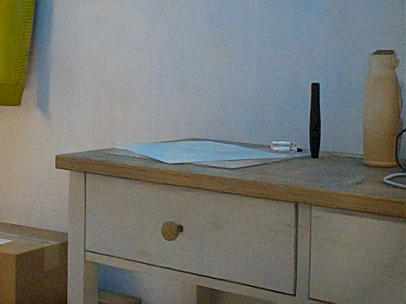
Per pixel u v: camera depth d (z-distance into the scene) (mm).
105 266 2057
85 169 1536
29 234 1980
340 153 1650
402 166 1431
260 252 1344
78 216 1574
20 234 1979
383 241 1221
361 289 1243
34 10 2144
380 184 1303
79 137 2097
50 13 2146
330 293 1273
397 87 1481
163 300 1954
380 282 1226
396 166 1482
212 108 1861
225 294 1853
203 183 1383
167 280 1946
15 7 2072
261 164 1492
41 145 2176
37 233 1991
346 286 1257
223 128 1845
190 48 1892
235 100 1825
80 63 2089
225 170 1419
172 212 1445
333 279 1270
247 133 1810
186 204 1427
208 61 1864
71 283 1588
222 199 1384
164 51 1935
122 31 2008
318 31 1705
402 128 1499
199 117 1882
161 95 1943
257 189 1323
